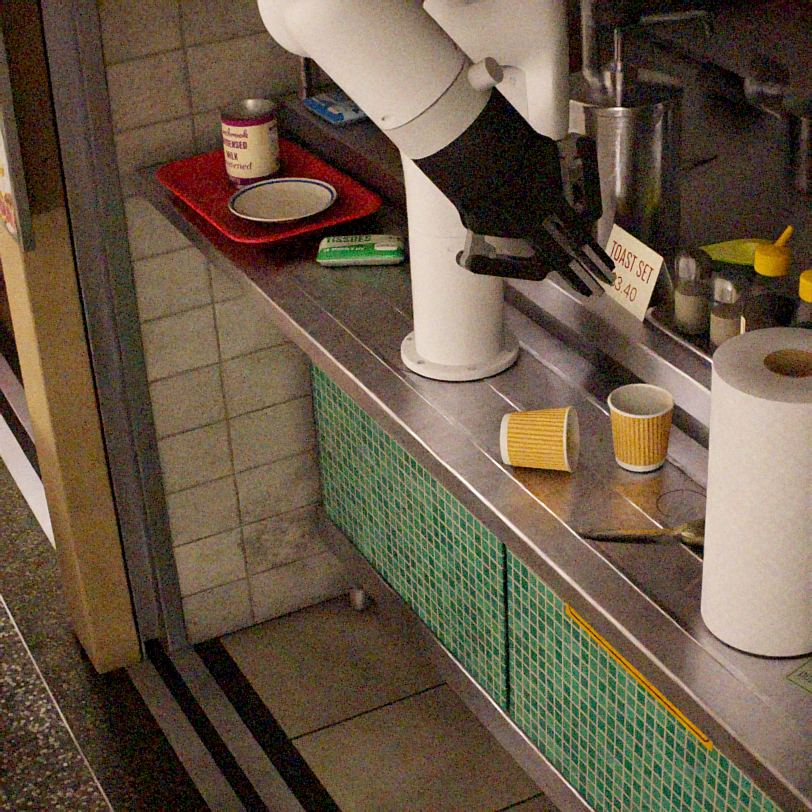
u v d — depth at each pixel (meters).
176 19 2.225
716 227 1.864
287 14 1.018
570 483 1.522
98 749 2.484
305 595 2.771
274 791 2.380
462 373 1.696
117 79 2.224
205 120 2.314
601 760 1.982
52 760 2.464
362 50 1.011
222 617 2.709
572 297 1.726
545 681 2.069
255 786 2.391
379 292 1.894
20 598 2.842
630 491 1.505
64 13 2.190
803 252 1.796
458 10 1.499
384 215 2.093
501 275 1.116
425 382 1.705
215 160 2.257
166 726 2.520
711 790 1.748
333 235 2.047
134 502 2.586
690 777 1.784
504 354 1.724
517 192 1.103
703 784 1.761
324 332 1.816
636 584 1.377
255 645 2.698
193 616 2.680
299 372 2.574
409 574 2.402
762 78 2.166
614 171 1.729
